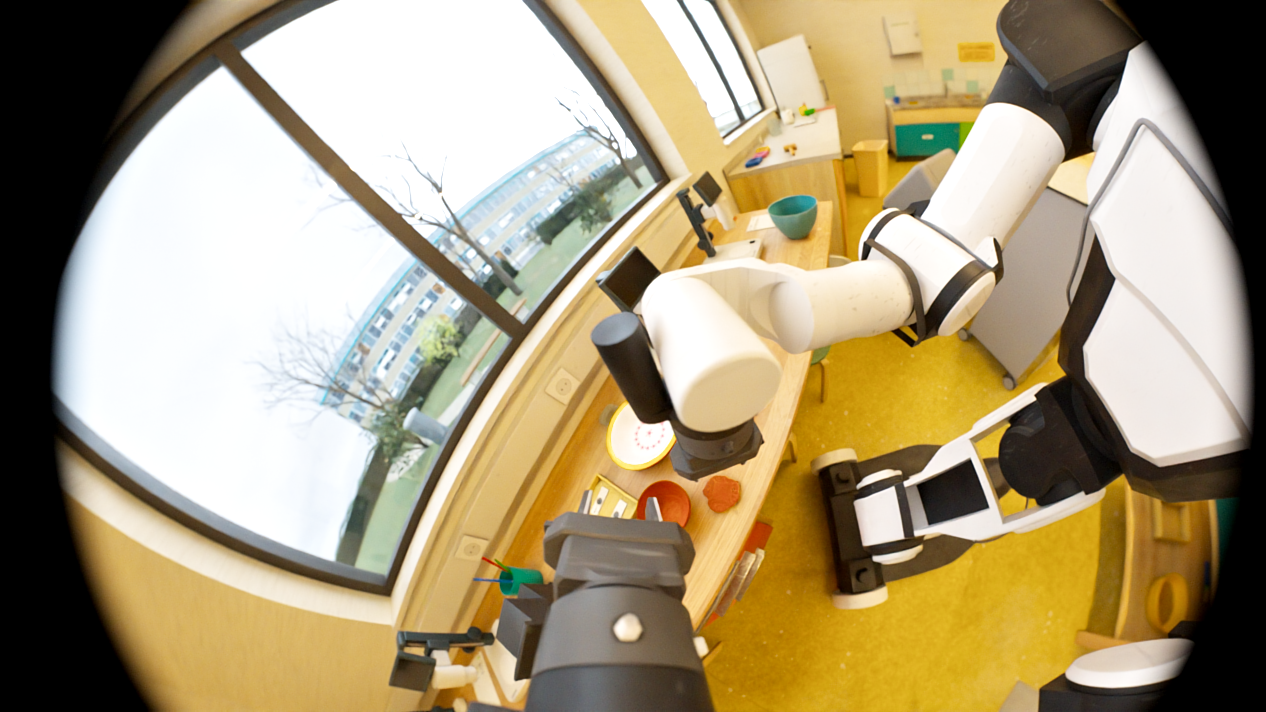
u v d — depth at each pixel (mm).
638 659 66
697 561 409
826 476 777
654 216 894
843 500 702
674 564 144
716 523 435
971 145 69
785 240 778
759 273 175
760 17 1090
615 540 159
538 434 669
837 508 700
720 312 140
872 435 886
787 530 893
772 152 1136
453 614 481
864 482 423
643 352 163
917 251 139
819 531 819
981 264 98
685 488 510
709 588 368
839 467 754
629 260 501
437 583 456
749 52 1332
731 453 232
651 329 177
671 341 144
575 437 792
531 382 682
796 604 700
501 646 430
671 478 541
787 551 844
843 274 155
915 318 161
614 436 649
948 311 125
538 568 573
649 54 630
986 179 70
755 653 649
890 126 1444
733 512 431
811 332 156
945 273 120
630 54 575
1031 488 104
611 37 490
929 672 265
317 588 246
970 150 71
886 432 852
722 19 1058
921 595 453
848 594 534
